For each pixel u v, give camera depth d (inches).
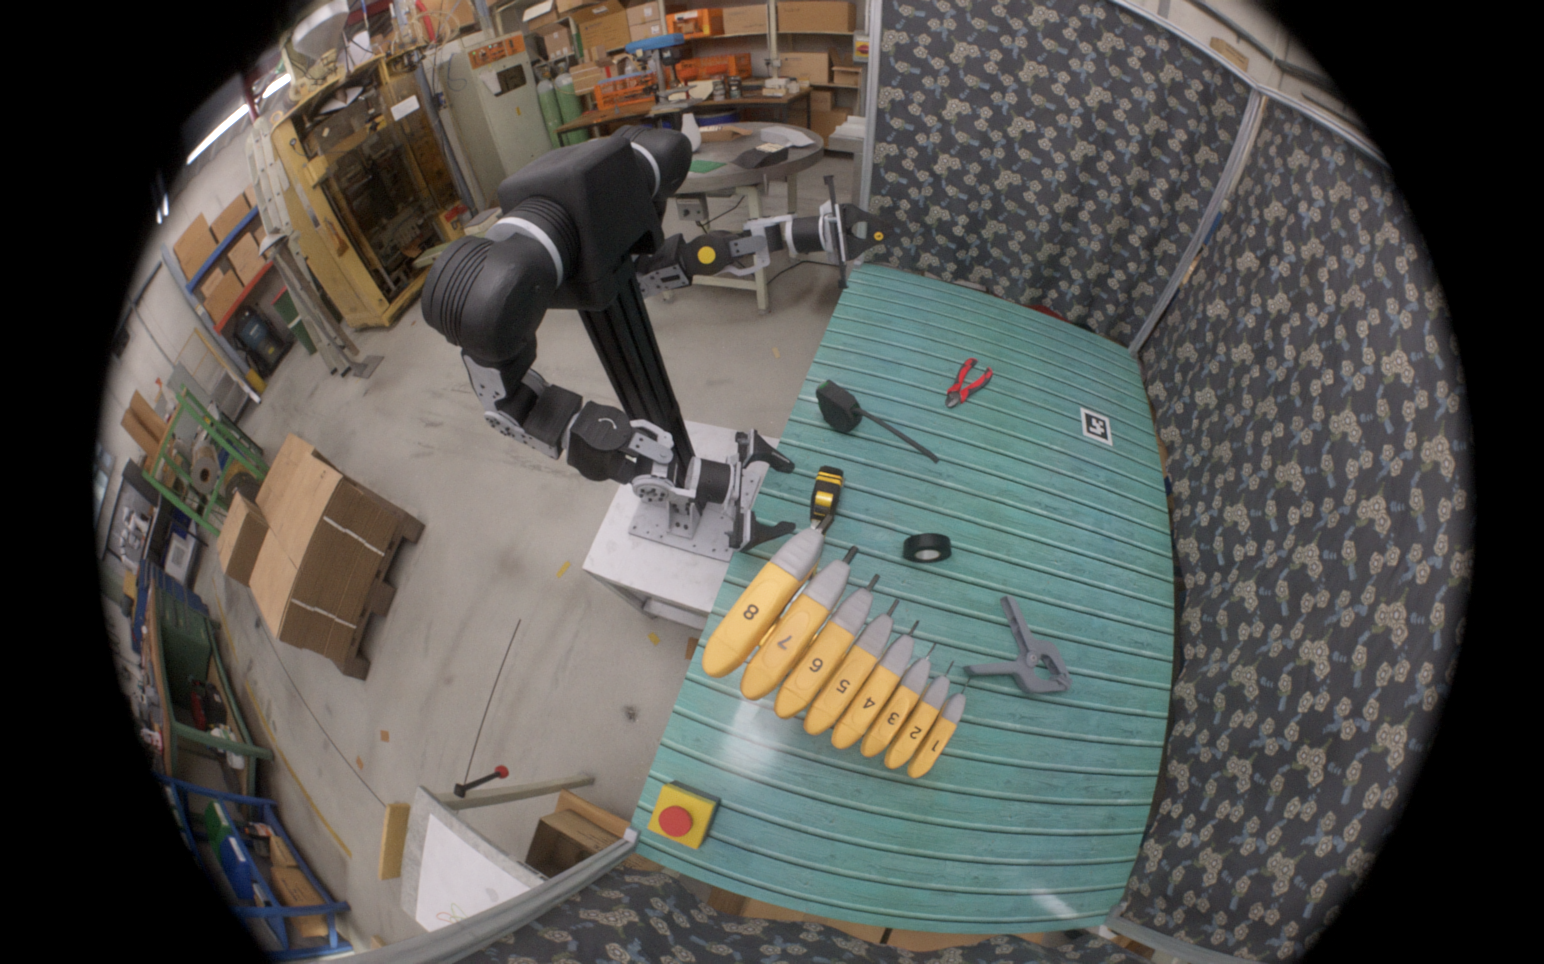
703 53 103.93
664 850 17.51
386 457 67.49
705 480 21.83
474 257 9.98
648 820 18.33
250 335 80.35
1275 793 7.42
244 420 90.45
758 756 20.15
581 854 31.26
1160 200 20.59
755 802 18.95
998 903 14.88
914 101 23.43
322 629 37.59
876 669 15.11
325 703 42.31
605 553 36.73
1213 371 21.30
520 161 115.15
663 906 13.38
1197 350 23.75
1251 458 16.67
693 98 82.86
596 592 54.15
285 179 31.99
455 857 15.91
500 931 6.19
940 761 19.54
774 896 16.27
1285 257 10.88
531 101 100.82
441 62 61.22
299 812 28.85
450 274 9.71
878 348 33.19
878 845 17.53
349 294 78.58
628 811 40.93
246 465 39.24
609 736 45.38
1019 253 32.13
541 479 62.76
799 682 13.61
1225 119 10.26
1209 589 19.78
